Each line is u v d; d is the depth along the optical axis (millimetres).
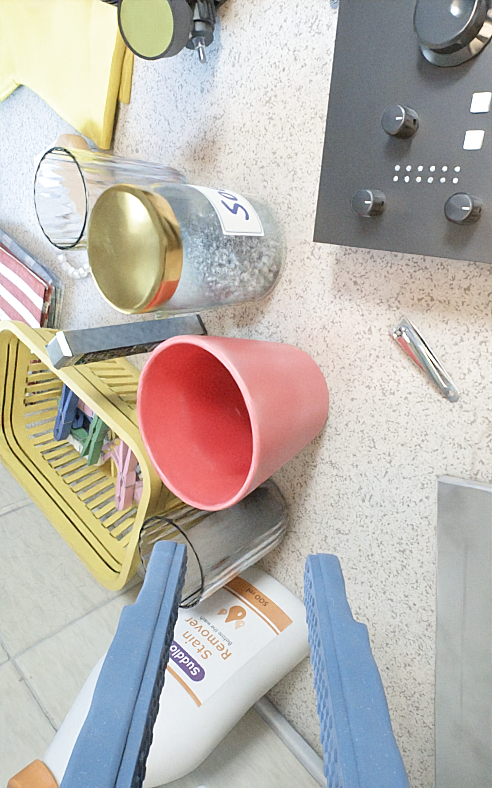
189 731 311
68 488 513
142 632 142
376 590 368
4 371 506
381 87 254
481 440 300
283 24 328
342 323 343
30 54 478
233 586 413
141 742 114
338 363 351
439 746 348
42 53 466
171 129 406
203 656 351
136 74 419
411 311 311
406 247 262
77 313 542
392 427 335
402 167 255
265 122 350
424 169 248
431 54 234
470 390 298
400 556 350
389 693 379
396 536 349
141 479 479
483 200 235
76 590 507
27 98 523
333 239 287
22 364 514
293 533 408
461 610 318
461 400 303
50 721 407
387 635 370
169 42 297
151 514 393
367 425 346
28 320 560
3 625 457
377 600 369
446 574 320
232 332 407
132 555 406
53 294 547
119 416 394
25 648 447
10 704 408
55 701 419
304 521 398
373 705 127
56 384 553
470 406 300
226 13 353
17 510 564
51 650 452
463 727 334
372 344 332
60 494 505
